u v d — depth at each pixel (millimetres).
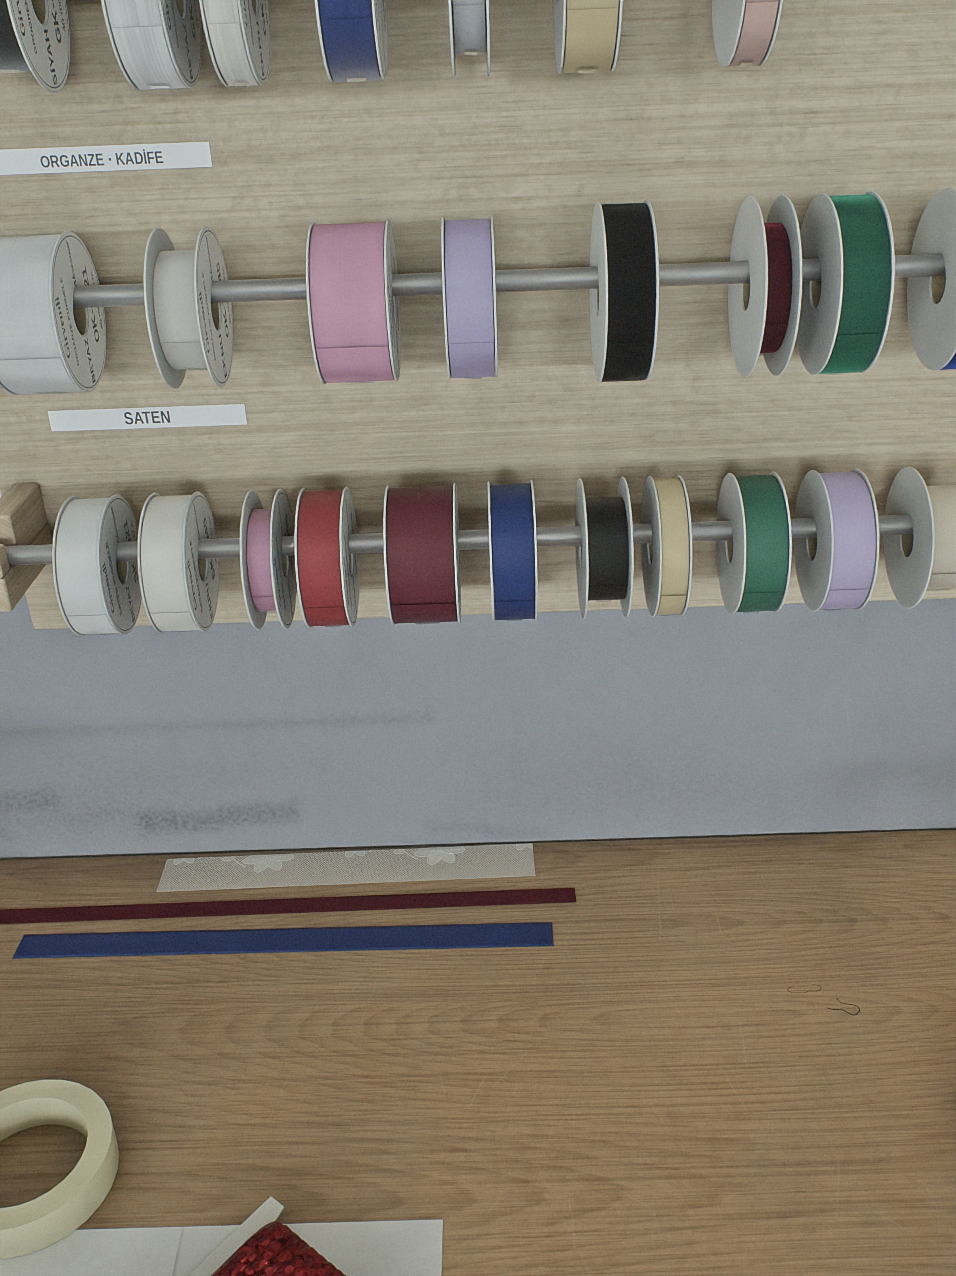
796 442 786
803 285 696
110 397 769
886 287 626
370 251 634
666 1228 661
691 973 831
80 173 703
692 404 773
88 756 926
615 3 566
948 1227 655
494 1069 763
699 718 912
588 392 769
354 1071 765
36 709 905
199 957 862
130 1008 820
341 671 890
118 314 743
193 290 643
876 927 864
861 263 624
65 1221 664
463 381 765
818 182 708
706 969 833
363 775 936
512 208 714
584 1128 721
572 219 717
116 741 919
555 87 682
